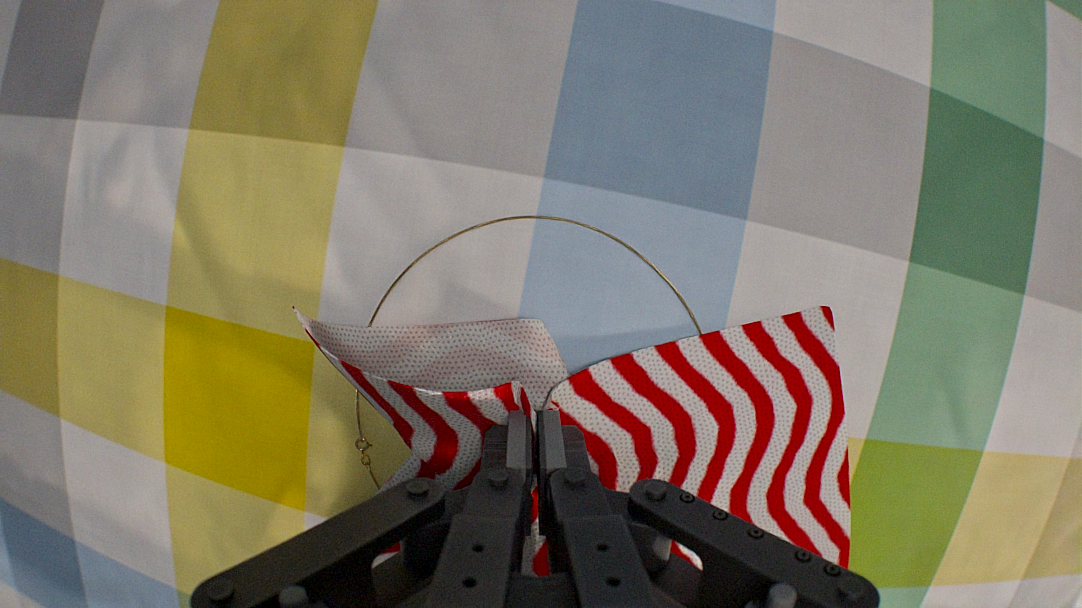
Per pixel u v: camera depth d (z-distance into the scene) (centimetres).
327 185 16.5
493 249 16.7
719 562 8.9
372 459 17.4
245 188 16.6
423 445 16.1
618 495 11.6
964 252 16.4
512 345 16.3
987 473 17.2
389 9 15.9
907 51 15.7
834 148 16.1
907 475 17.2
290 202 16.6
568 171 16.4
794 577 7.9
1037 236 16.2
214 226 16.7
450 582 7.4
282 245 16.8
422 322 16.9
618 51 16.0
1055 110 15.7
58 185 16.7
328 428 17.4
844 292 16.6
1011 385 16.8
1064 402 16.9
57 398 17.6
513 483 11.2
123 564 18.4
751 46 15.9
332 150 16.4
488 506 10.3
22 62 16.1
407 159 16.4
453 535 8.6
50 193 16.7
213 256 16.8
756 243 16.5
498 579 7.5
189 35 16.0
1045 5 15.2
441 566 7.7
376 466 17.5
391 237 16.7
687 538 9.5
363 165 16.5
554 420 14.7
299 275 16.9
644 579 7.5
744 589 8.4
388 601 9.5
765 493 17.2
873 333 16.7
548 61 16.1
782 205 16.4
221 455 17.6
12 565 18.8
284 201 16.6
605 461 16.4
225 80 16.2
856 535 17.5
